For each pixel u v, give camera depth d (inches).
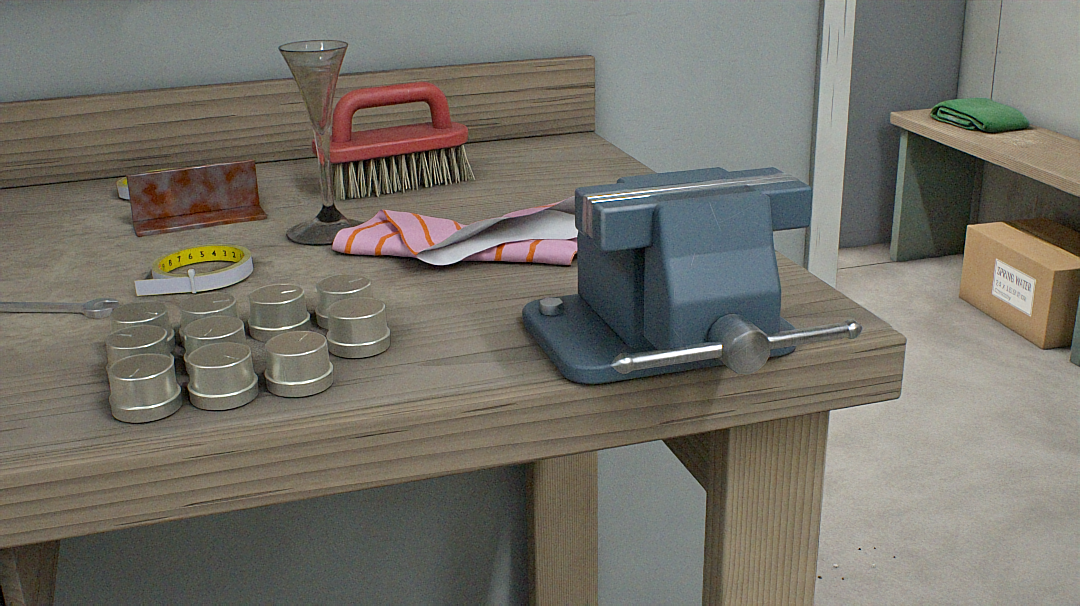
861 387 33.42
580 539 61.88
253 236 42.65
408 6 52.50
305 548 60.49
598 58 55.97
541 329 32.75
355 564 61.70
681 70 57.42
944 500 90.57
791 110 59.96
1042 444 98.35
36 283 38.58
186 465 28.22
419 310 35.70
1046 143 121.49
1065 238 121.86
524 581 65.25
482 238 40.60
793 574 38.70
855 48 136.19
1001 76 134.26
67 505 27.67
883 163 142.75
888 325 33.95
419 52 53.36
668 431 31.98
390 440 29.60
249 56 51.23
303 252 40.89
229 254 39.83
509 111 54.72
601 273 32.54
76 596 57.66
